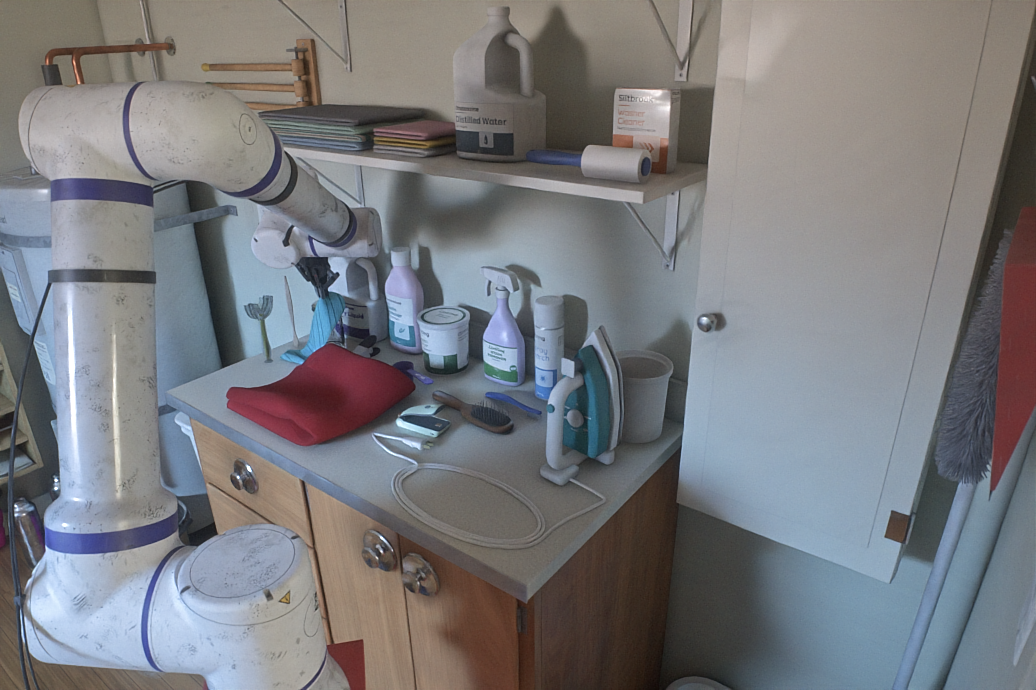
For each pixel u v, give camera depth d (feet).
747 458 4.057
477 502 4.019
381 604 4.534
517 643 3.785
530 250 5.147
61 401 2.745
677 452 4.800
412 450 4.529
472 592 3.851
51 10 7.400
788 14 3.134
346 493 4.141
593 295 4.941
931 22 2.812
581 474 4.257
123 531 2.740
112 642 2.705
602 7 4.175
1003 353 1.830
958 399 2.795
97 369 2.721
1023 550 2.543
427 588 4.105
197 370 7.671
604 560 4.219
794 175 3.364
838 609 4.582
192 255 7.481
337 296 5.757
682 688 5.254
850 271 3.355
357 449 4.548
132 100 2.639
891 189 3.123
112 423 2.756
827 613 4.644
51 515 2.734
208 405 5.114
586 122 4.509
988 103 2.792
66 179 2.666
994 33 2.698
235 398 4.923
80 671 6.451
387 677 4.853
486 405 4.838
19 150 7.494
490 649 3.938
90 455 2.733
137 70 7.678
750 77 3.332
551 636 3.873
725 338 3.885
